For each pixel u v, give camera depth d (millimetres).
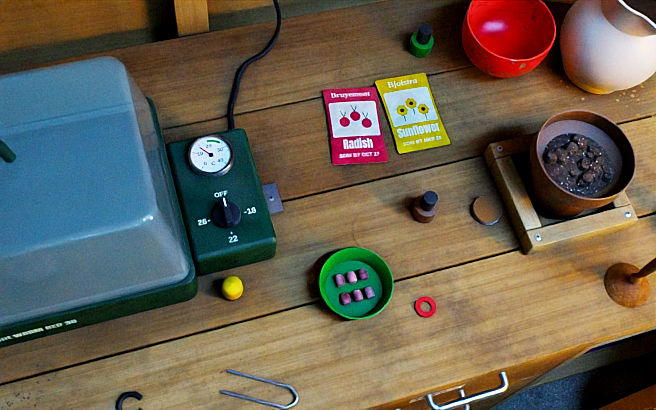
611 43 1000
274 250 927
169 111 1025
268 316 925
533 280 978
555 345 945
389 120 1049
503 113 1077
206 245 890
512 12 1097
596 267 994
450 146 1046
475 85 1091
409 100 1062
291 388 889
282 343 913
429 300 949
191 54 1065
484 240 994
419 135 1042
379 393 900
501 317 953
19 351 879
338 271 952
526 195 993
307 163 1014
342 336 923
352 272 945
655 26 951
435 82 1087
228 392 880
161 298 882
